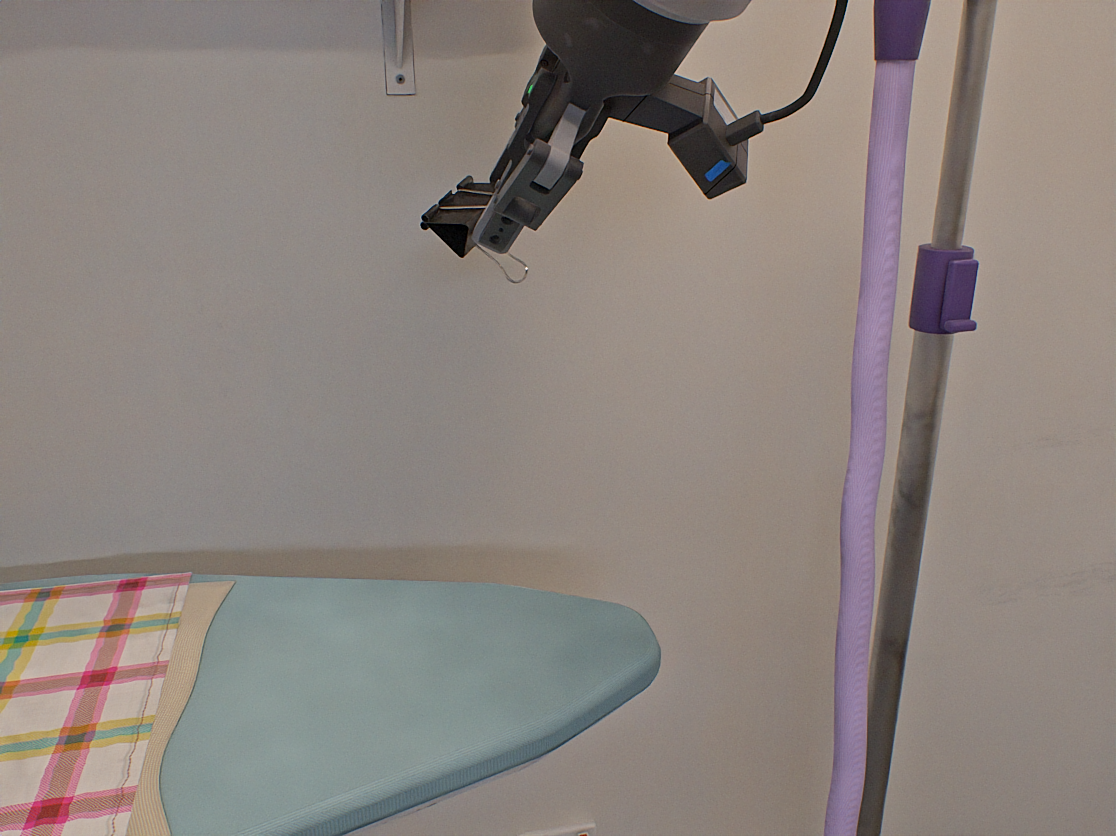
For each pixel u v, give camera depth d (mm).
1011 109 848
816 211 837
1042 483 1001
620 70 423
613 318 825
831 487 939
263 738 531
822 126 812
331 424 797
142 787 494
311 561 835
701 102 468
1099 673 1119
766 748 1035
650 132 779
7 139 672
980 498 988
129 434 761
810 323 873
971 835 1161
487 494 853
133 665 593
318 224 741
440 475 836
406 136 735
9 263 699
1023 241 897
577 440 856
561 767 977
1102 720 1148
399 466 824
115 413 753
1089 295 935
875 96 592
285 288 752
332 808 484
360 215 746
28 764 509
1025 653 1079
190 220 718
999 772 1135
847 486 658
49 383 734
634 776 1004
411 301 779
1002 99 843
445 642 620
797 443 913
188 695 566
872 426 640
